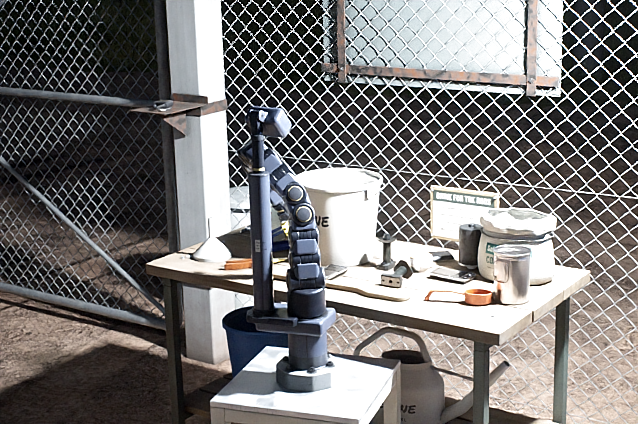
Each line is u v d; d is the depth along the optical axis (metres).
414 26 3.853
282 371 2.903
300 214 2.840
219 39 4.304
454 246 6.036
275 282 3.294
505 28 3.663
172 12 4.239
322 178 3.571
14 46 15.404
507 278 3.031
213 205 4.396
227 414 2.840
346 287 3.194
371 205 3.399
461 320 2.946
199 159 4.326
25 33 17.049
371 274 3.342
